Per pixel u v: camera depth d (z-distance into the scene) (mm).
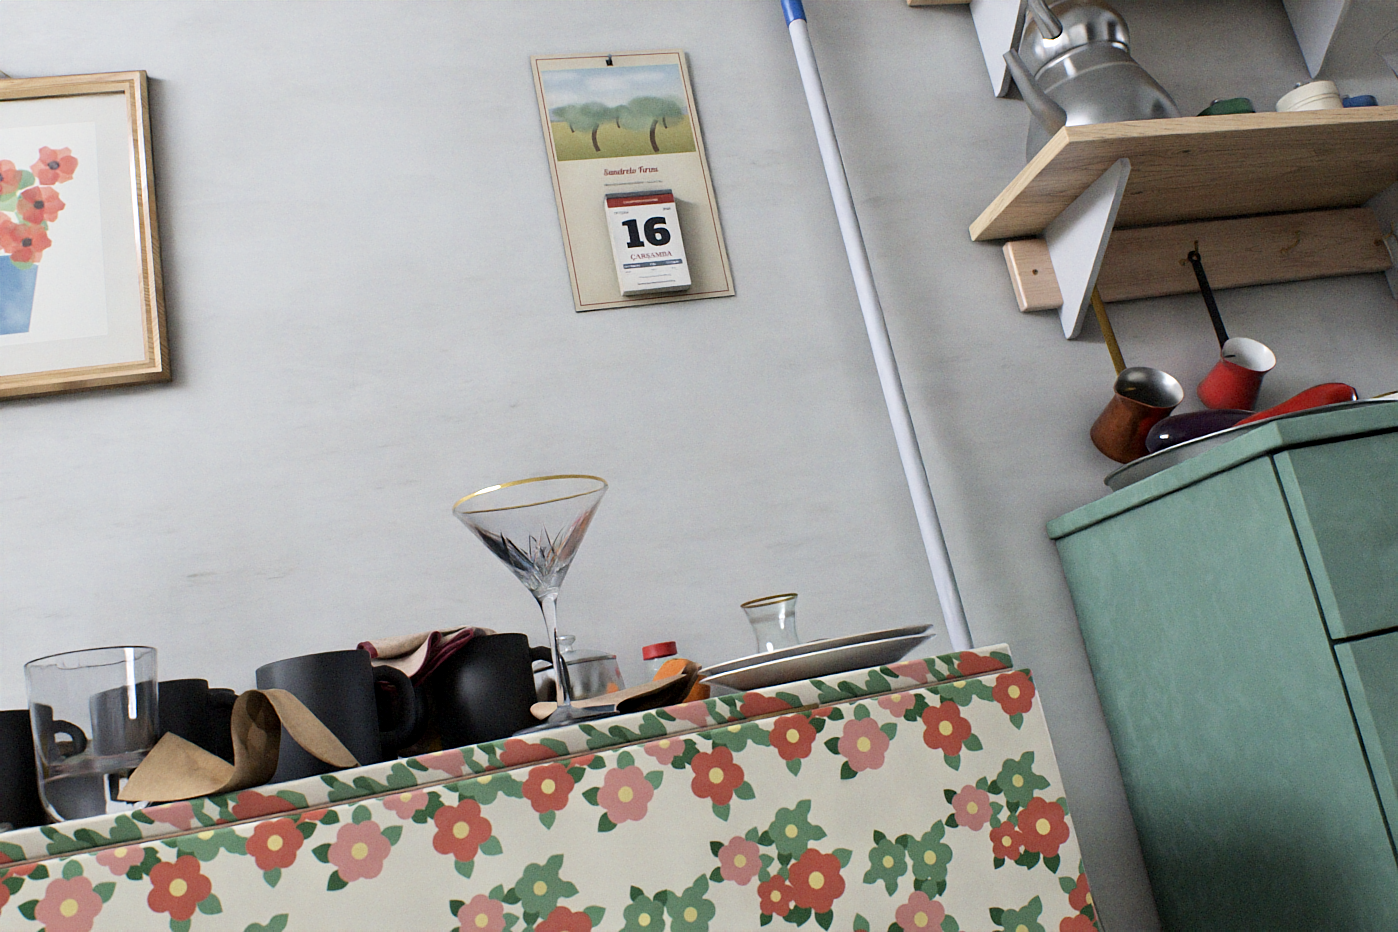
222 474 1194
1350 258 1547
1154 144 1280
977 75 1533
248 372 1229
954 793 768
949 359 1403
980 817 767
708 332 1349
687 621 1246
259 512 1189
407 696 923
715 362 1340
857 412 1358
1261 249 1521
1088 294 1397
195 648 1140
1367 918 958
